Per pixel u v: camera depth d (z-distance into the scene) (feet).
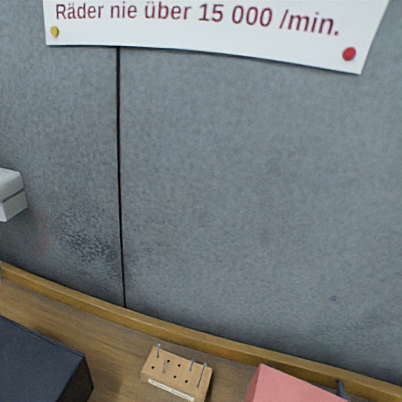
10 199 1.086
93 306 1.209
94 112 0.869
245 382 1.002
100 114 0.865
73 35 0.753
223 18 0.616
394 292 0.819
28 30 0.797
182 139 0.819
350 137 0.657
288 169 0.755
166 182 0.908
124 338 1.160
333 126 0.659
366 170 0.680
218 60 0.678
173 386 0.913
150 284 1.181
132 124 0.847
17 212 1.150
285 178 0.771
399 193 0.675
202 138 0.797
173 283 1.130
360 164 0.678
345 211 0.753
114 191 0.997
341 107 0.631
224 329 1.175
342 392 0.878
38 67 0.851
